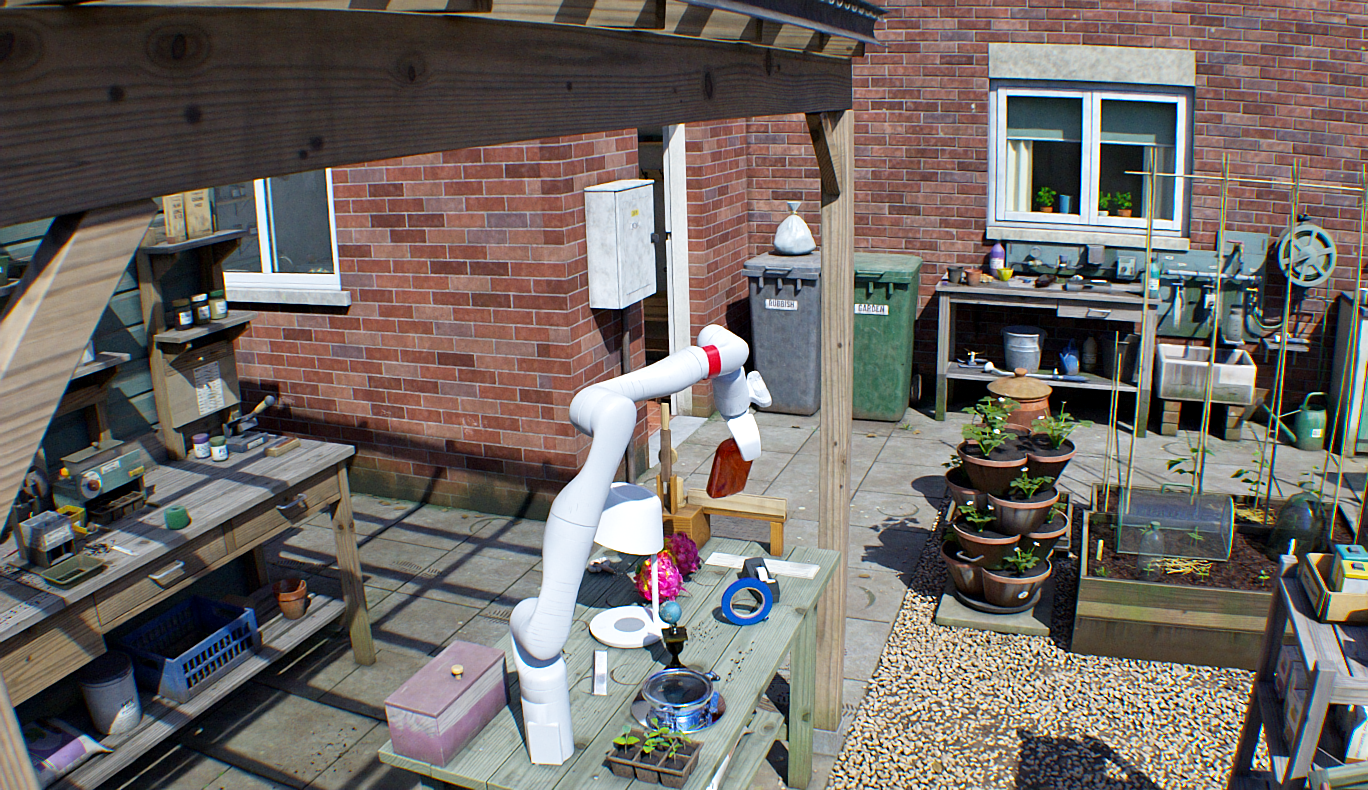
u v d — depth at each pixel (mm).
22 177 575
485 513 5191
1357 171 5524
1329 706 2056
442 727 1933
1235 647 3437
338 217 5035
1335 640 1847
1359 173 5522
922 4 6244
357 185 4942
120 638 3097
